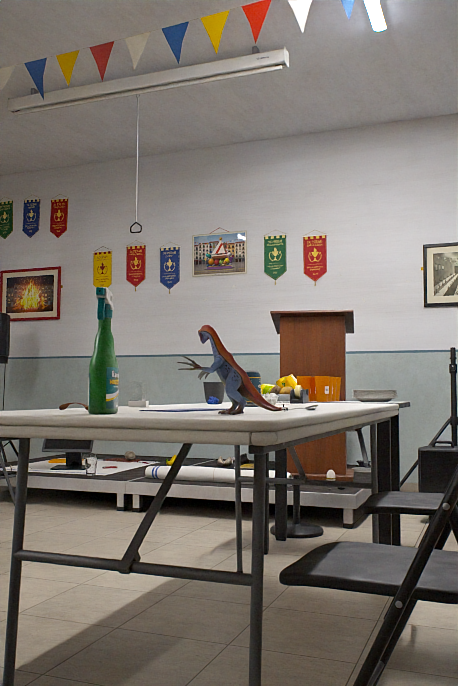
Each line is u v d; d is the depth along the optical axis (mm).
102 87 4738
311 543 3535
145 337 6266
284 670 1926
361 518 4237
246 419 1205
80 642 2133
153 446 6164
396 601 1155
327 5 3896
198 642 2137
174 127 5710
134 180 6417
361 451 5075
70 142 6065
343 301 5624
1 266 6913
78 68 4670
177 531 3823
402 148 5531
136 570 1431
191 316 6113
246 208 5989
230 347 5958
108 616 2380
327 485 2762
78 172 6650
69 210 6659
